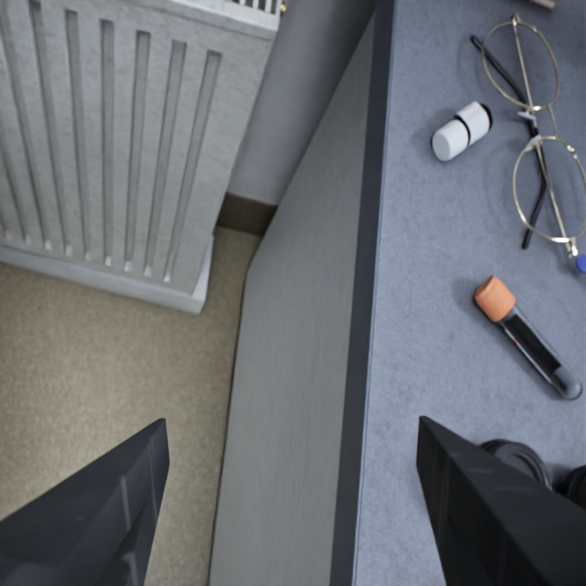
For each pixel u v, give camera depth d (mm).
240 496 860
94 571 106
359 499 361
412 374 381
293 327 708
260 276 979
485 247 404
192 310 1155
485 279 399
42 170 783
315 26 746
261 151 981
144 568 132
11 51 614
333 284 579
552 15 450
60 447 1089
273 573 628
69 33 574
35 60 606
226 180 714
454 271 398
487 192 413
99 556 108
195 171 716
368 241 413
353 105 607
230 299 1180
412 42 432
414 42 433
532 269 404
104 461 126
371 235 409
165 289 1102
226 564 883
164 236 869
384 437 370
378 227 400
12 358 1114
